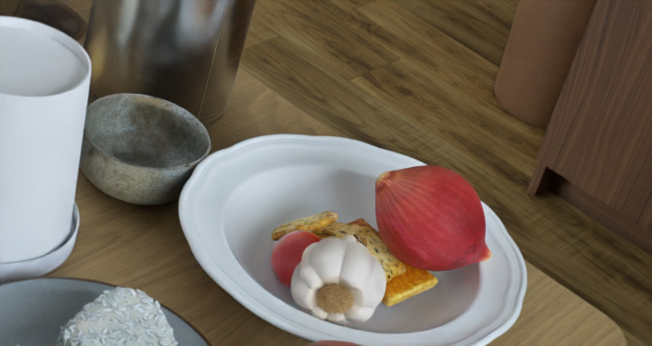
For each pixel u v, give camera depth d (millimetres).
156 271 1123
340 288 1064
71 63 1067
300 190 1198
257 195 1173
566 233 2609
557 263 2534
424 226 1107
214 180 1151
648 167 2503
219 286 1127
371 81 2843
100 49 1238
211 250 1084
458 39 3051
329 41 2920
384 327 1120
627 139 2512
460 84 2914
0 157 1027
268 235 1168
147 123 1215
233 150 1182
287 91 2745
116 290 1026
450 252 1116
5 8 1352
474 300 1119
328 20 2983
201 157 1159
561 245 2578
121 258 1125
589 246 2596
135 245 1140
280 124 1315
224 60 1242
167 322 1023
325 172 1206
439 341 1070
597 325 1202
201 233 1095
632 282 2545
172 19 1200
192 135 1201
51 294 1051
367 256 1073
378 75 2866
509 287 1133
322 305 1072
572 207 2677
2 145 1023
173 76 1227
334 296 1068
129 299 1022
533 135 2834
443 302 1146
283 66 2808
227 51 1238
